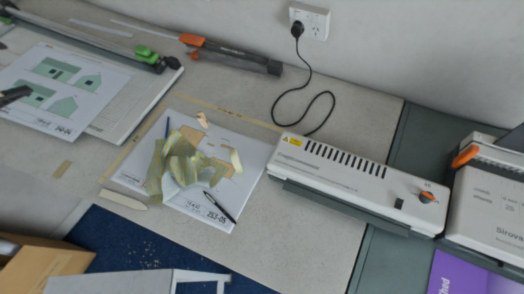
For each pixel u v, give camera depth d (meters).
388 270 0.581
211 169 0.696
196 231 0.626
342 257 0.595
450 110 0.772
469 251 0.569
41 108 0.774
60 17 0.989
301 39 0.765
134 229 1.543
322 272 0.582
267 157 0.713
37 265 1.195
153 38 0.939
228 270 1.434
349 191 0.567
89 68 0.845
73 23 0.975
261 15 0.748
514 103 0.675
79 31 0.929
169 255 1.474
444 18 0.567
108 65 0.851
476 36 0.574
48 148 0.737
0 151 0.735
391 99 0.796
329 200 0.612
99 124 0.747
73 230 1.548
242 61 0.846
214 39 0.917
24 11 1.002
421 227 0.548
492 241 0.508
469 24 0.559
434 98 0.758
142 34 0.949
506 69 0.610
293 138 0.629
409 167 0.693
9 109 0.772
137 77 0.827
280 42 0.808
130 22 0.979
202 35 0.924
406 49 0.661
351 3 0.616
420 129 0.746
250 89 0.823
